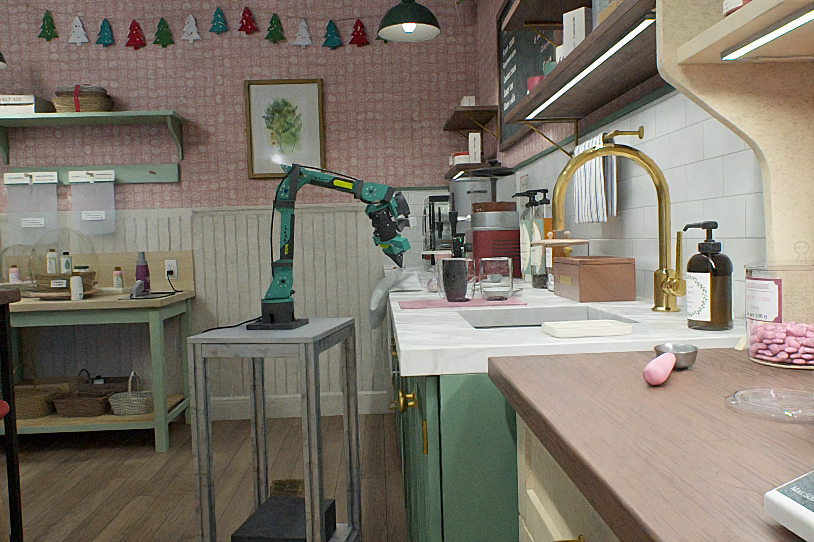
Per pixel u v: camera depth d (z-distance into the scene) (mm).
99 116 3801
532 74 2697
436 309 1504
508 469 992
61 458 3504
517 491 994
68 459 3484
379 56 4120
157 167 4072
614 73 1522
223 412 4166
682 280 1270
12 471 2107
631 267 1554
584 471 503
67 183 4053
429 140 4157
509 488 994
